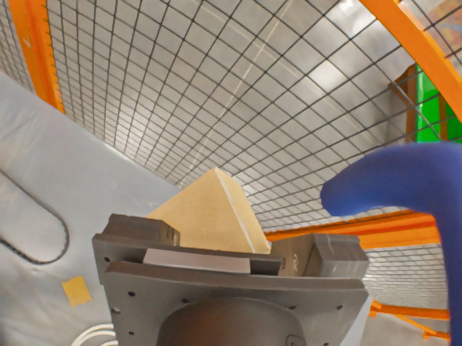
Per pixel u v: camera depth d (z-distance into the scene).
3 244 0.300
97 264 0.107
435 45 0.281
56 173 0.375
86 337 0.329
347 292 0.094
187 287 0.090
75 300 0.342
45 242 0.344
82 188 0.388
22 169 0.352
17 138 0.357
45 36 0.591
